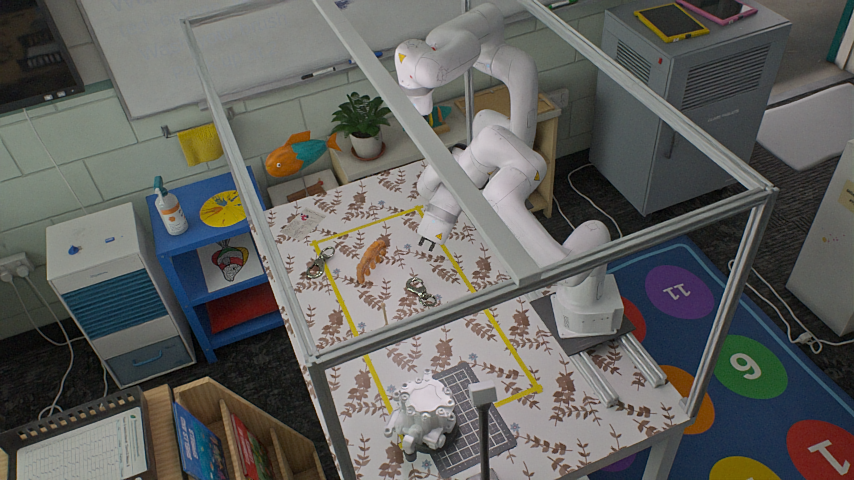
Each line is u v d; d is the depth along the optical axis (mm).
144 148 2553
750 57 2645
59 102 2334
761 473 2277
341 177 2771
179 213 2387
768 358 2578
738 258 1150
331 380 1621
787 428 2380
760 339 2639
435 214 1628
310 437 2526
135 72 2350
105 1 2174
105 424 1766
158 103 2449
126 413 1784
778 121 3575
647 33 2642
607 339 1588
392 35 2612
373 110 2579
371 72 1348
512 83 1587
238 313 2772
